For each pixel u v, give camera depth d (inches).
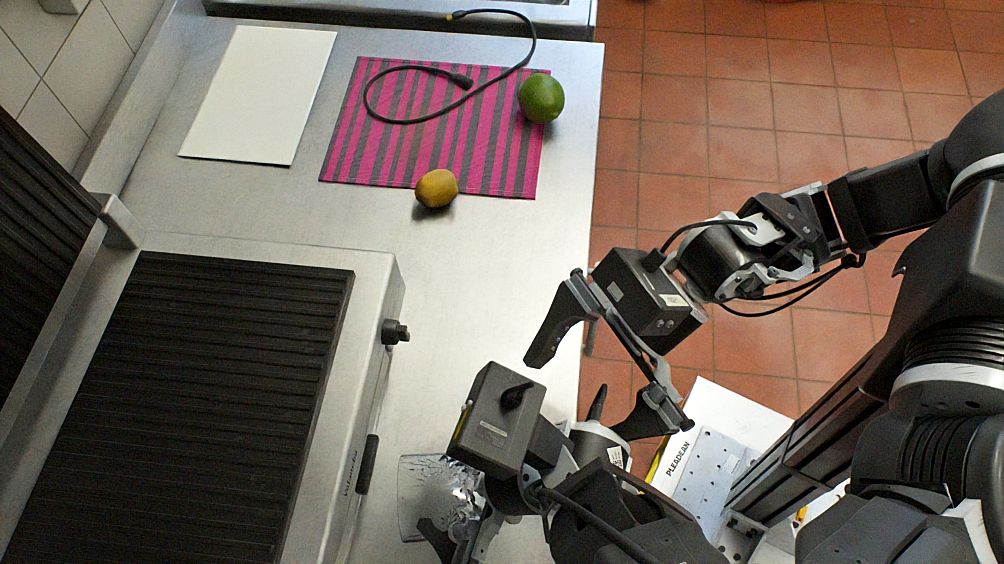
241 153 37.69
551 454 19.35
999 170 20.39
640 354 23.44
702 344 69.48
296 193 36.49
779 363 68.31
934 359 17.86
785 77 87.31
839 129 82.96
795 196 26.59
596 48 41.41
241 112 39.17
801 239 23.30
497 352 31.78
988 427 15.73
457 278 33.75
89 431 25.71
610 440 20.12
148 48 38.15
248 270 28.91
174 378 26.57
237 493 24.37
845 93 85.80
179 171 37.37
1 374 22.80
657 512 17.44
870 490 16.05
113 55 36.30
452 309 32.92
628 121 84.22
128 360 26.98
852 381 26.76
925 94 85.47
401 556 27.51
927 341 18.47
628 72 88.30
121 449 25.27
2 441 24.01
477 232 35.06
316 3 43.87
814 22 92.17
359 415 26.75
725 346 69.32
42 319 24.24
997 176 20.29
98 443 25.36
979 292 17.34
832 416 27.33
